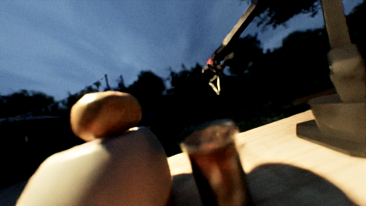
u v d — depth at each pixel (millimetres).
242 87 5864
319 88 2558
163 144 2152
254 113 2575
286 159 177
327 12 184
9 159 2742
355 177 121
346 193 109
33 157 3157
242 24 317
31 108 11714
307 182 131
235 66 14433
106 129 117
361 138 157
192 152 105
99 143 112
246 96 5533
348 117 165
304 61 2833
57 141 3824
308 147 190
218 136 122
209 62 444
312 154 172
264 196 129
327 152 167
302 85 2964
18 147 2935
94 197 79
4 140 2745
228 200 94
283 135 254
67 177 81
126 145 111
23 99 11712
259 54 12961
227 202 94
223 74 404
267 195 129
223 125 157
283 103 2664
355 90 164
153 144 142
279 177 148
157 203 104
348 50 167
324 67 2435
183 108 5051
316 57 2600
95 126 106
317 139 193
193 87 5186
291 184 134
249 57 13276
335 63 172
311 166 151
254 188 143
